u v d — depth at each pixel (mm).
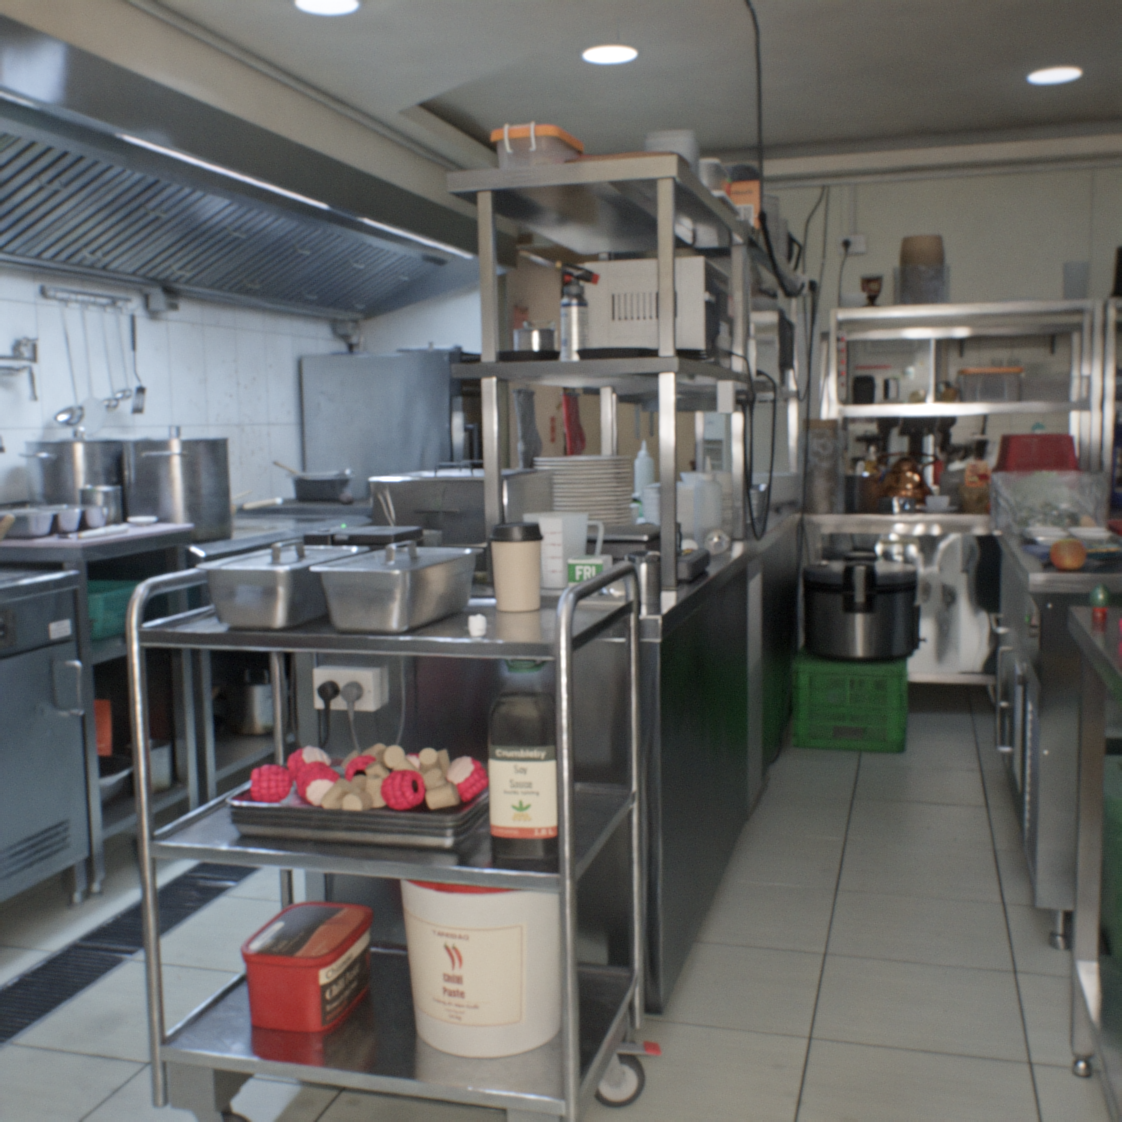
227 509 3896
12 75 2686
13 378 4009
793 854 3485
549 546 2602
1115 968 2233
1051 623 2733
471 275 6092
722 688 2976
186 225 4280
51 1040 2503
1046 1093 2241
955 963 2776
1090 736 2218
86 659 3189
